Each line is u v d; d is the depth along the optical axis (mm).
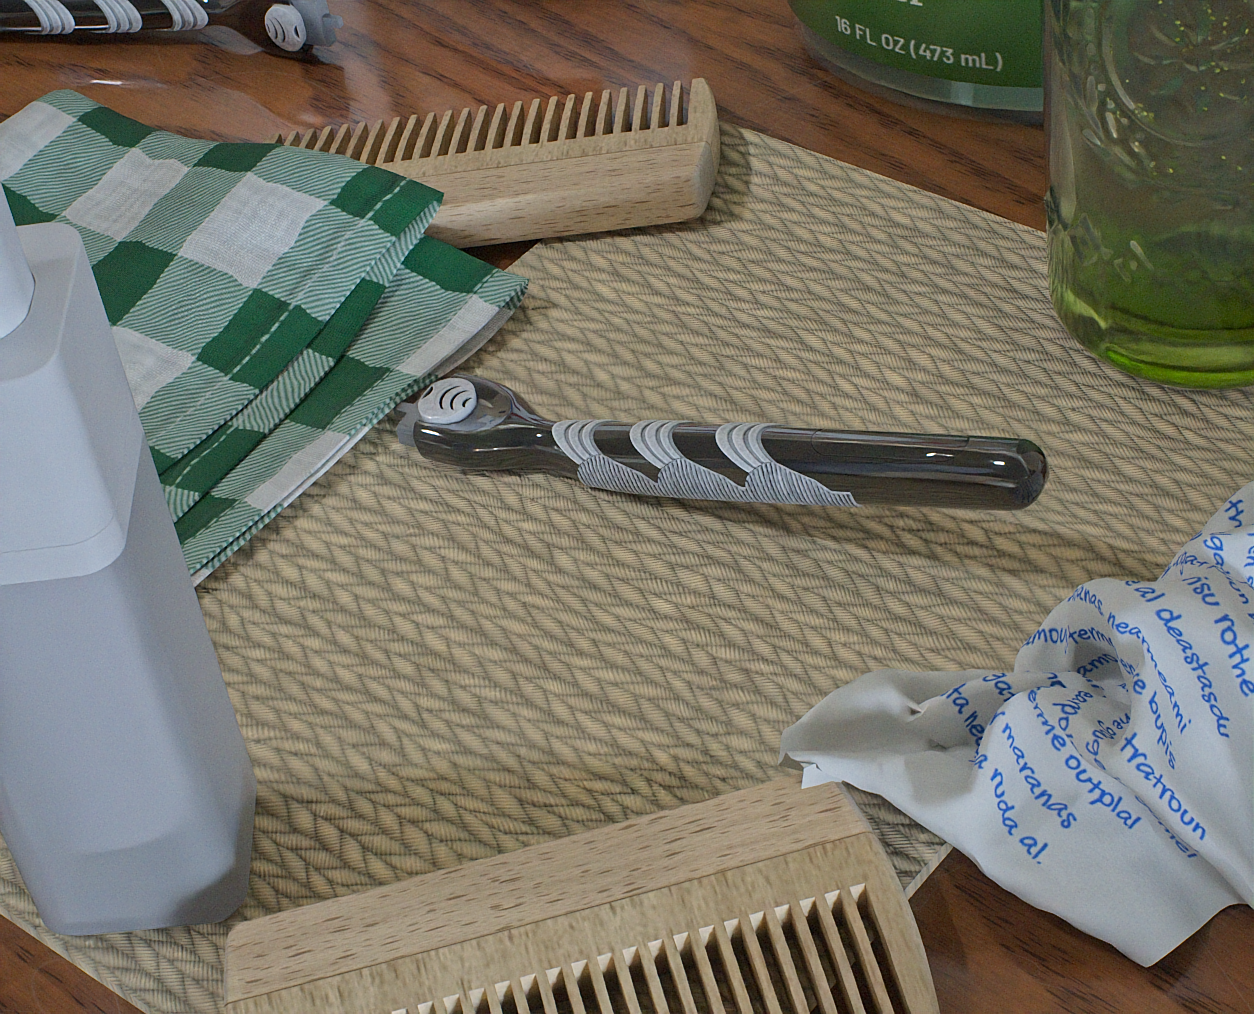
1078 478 475
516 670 455
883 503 452
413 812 434
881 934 395
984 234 531
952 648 447
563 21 617
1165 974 395
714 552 472
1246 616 396
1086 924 394
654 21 612
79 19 630
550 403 508
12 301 346
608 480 481
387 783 439
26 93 624
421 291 529
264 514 488
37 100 600
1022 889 397
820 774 409
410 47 617
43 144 588
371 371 516
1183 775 394
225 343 528
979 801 398
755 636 455
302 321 527
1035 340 505
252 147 561
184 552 483
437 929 399
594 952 394
